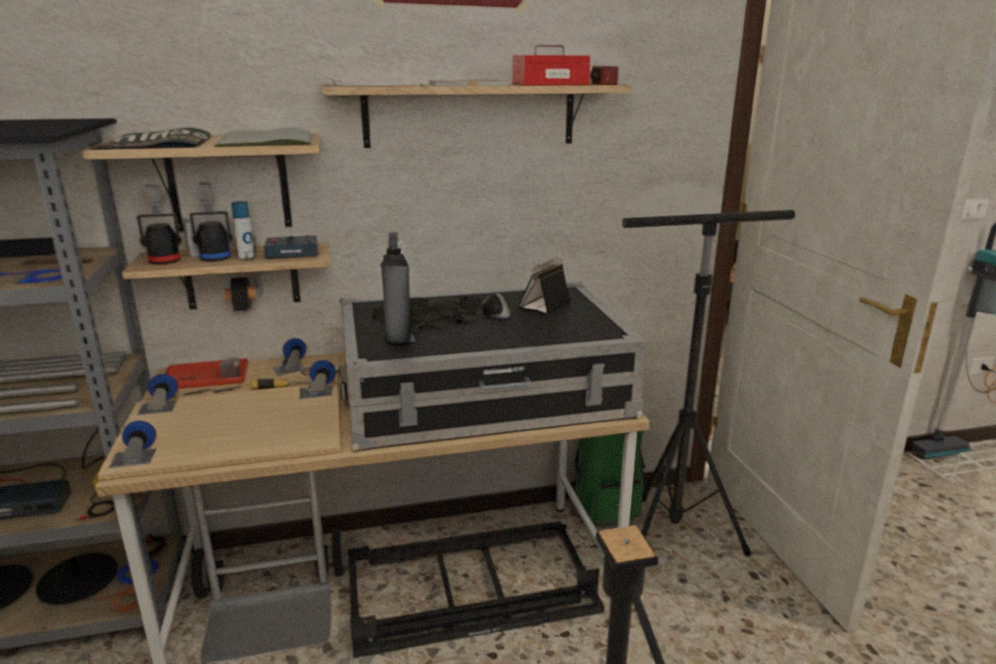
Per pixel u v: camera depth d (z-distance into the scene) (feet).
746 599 7.523
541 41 7.061
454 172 7.335
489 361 5.721
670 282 8.432
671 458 7.708
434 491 8.723
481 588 7.663
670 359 8.838
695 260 8.403
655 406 9.050
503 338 6.056
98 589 7.110
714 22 7.407
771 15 7.441
